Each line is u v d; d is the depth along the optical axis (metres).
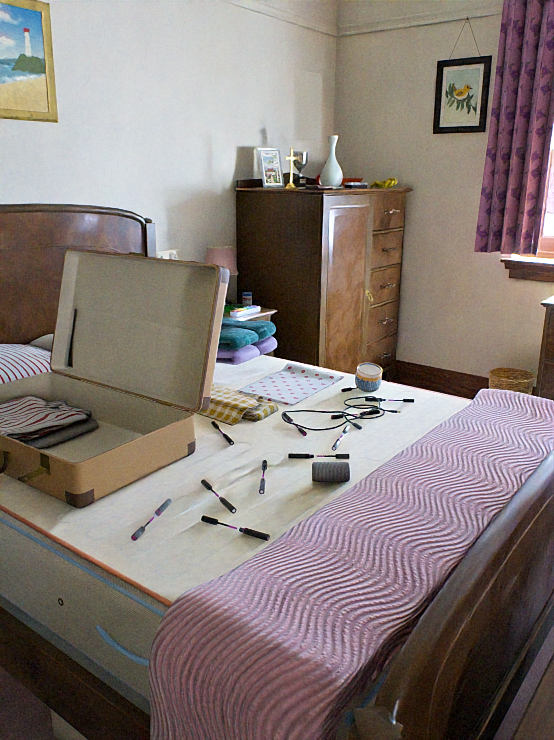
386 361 3.970
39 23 2.393
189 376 1.720
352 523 1.280
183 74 3.000
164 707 1.000
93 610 1.221
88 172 2.689
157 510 1.373
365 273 3.528
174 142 3.031
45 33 2.410
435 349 3.951
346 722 0.893
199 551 1.248
